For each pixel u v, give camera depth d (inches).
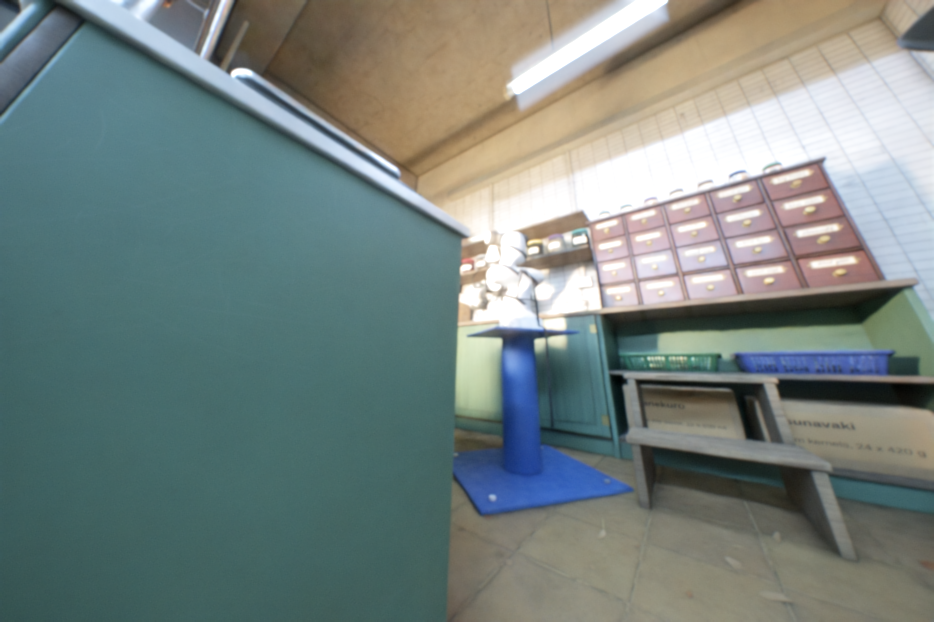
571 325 53.59
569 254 66.07
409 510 13.76
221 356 9.31
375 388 13.59
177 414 8.27
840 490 31.59
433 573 14.15
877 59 50.11
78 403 6.98
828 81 53.25
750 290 42.40
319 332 12.00
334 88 90.79
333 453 11.49
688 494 31.75
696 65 69.41
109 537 6.96
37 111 7.35
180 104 9.75
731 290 43.71
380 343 14.31
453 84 89.02
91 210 7.74
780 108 56.47
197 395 8.68
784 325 46.27
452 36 76.00
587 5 69.12
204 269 9.40
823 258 38.90
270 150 11.86
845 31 54.01
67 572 6.44
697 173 61.91
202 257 9.42
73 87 7.91
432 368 16.88
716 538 23.64
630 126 75.09
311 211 12.77
